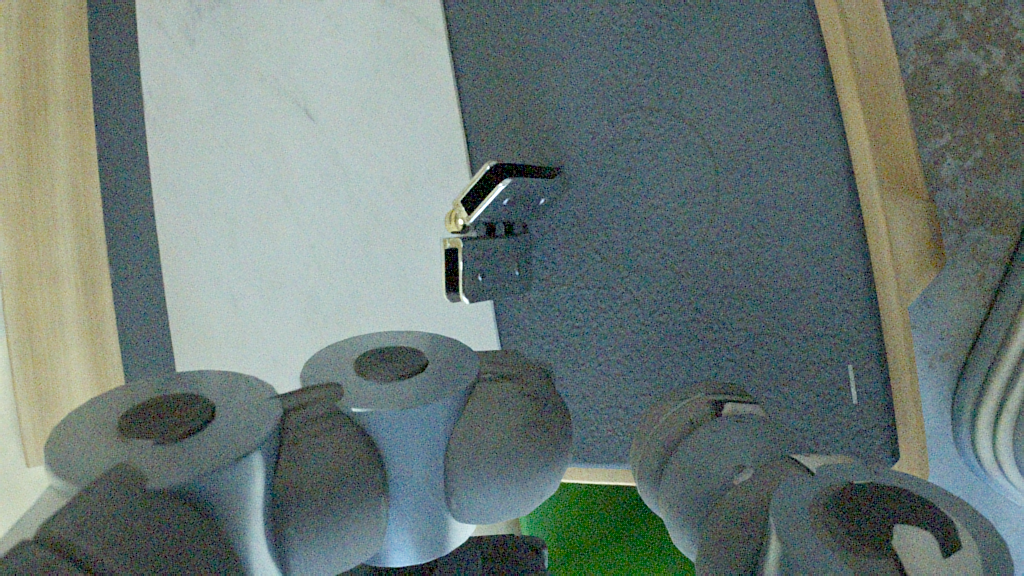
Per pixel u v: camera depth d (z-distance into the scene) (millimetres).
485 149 275
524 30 257
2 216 559
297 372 382
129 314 584
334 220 345
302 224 366
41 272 580
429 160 294
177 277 491
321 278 358
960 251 825
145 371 567
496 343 275
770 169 198
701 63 209
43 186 591
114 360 620
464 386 69
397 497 68
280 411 62
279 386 398
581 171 244
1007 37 759
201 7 437
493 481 68
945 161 829
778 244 198
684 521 84
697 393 96
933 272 624
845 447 188
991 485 707
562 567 999
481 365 75
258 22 386
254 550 57
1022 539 782
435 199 293
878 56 693
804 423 196
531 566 86
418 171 299
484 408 70
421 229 300
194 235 465
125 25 551
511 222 250
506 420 69
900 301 187
